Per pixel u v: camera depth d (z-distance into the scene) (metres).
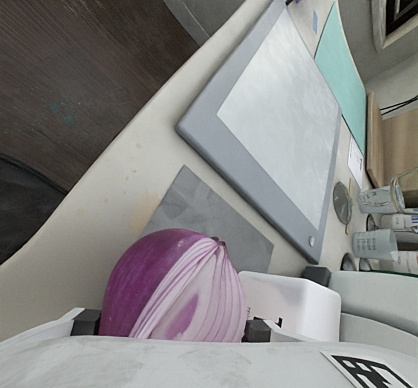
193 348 0.059
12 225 0.313
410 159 0.533
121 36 0.951
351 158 0.432
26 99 0.707
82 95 0.813
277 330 0.101
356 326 0.177
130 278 0.086
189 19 1.157
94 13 0.894
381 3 0.914
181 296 0.107
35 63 0.743
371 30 0.956
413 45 0.968
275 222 0.223
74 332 0.087
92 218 0.124
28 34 0.753
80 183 0.122
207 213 0.177
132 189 0.141
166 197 0.155
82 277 0.116
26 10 0.770
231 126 0.198
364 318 0.177
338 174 0.373
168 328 0.097
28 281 0.102
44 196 0.339
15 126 0.679
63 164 0.745
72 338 0.058
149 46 1.041
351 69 0.556
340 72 0.482
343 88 0.474
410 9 0.979
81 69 0.823
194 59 0.193
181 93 0.178
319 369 0.055
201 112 0.177
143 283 0.082
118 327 0.080
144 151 0.150
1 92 0.682
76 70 0.811
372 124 0.554
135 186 0.143
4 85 0.689
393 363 0.067
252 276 0.173
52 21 0.800
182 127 0.163
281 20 0.303
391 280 0.187
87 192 0.124
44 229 0.108
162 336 0.094
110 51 0.908
